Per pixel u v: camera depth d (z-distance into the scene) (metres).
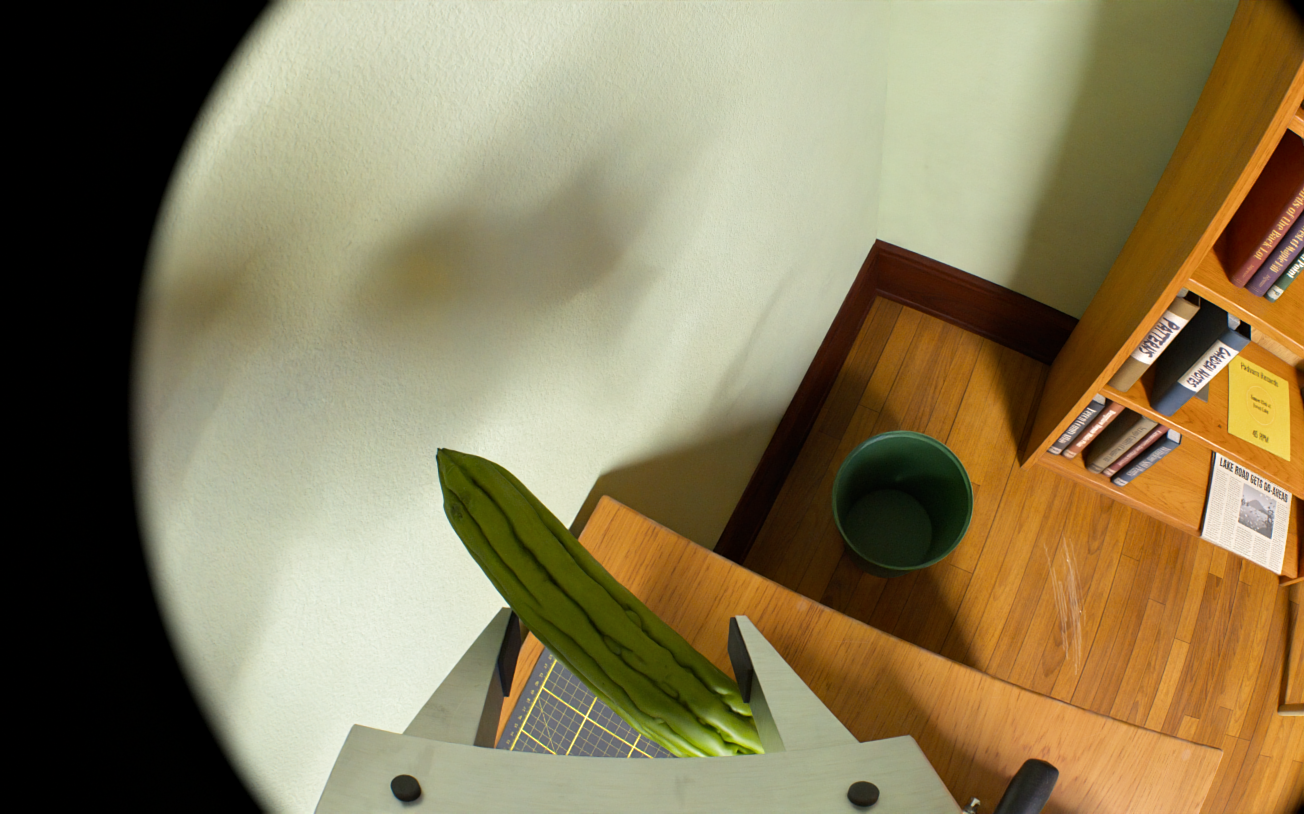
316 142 0.175
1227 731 0.939
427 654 0.379
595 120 0.352
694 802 0.088
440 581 0.376
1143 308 0.705
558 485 0.499
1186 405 0.855
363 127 0.196
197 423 0.158
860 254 1.248
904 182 1.131
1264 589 1.069
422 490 0.333
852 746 0.108
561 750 0.429
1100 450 1.102
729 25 0.434
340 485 0.262
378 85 0.191
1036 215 1.024
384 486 0.298
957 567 1.202
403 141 0.223
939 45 0.800
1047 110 0.806
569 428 0.484
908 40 0.819
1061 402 1.082
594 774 0.090
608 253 0.438
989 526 1.231
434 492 0.346
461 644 0.422
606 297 0.461
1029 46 0.716
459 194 0.276
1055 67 0.724
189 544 0.160
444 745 0.086
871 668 0.449
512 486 0.180
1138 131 0.734
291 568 0.234
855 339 1.439
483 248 0.312
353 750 0.074
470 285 0.315
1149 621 1.094
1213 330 0.666
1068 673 1.076
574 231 0.388
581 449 0.515
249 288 0.170
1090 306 1.095
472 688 0.132
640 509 0.691
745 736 0.172
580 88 0.323
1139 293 0.745
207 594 0.173
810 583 1.216
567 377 0.453
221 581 0.182
